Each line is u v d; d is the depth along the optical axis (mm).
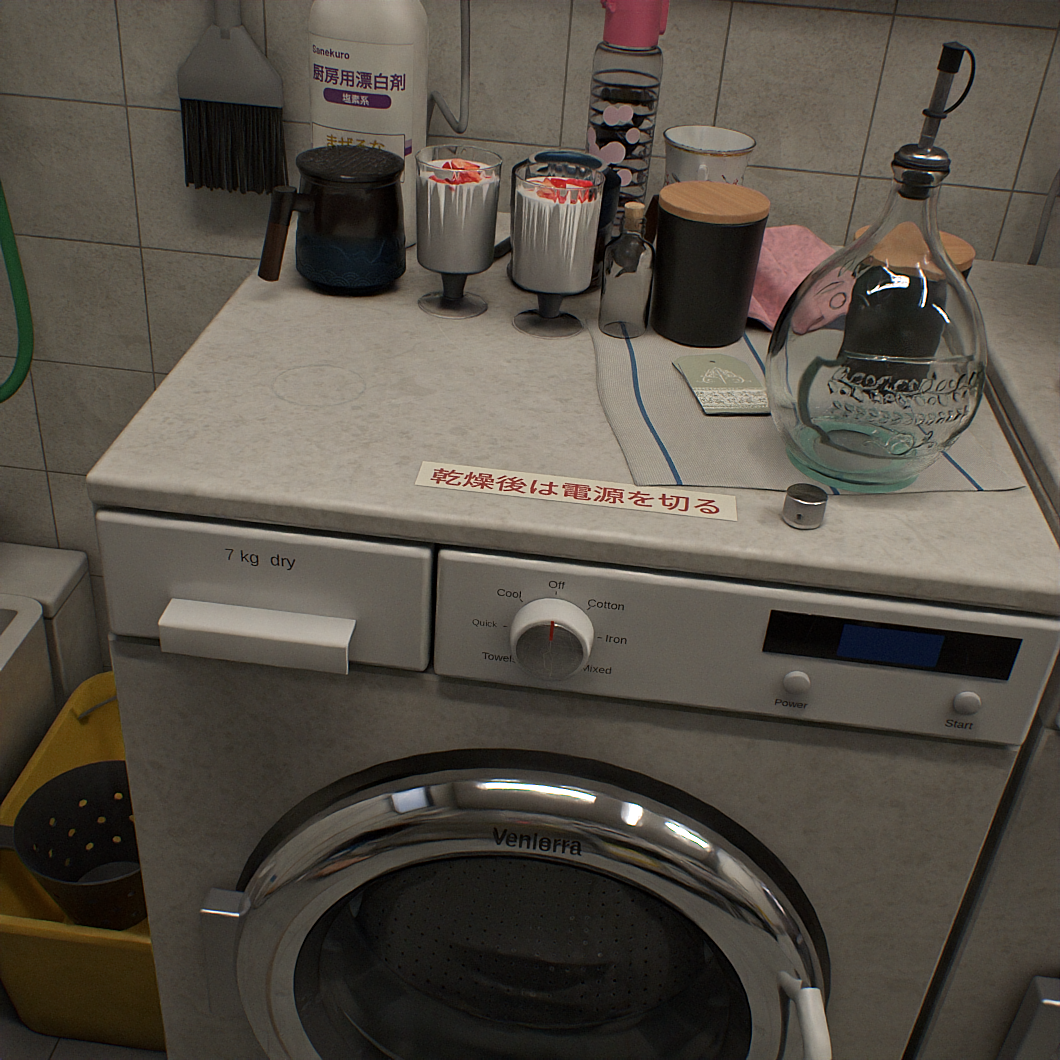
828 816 828
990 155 1195
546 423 842
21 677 1419
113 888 1228
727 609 743
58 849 1334
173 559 770
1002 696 755
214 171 1257
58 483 1521
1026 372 967
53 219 1338
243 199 1302
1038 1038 907
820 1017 845
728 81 1186
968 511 778
